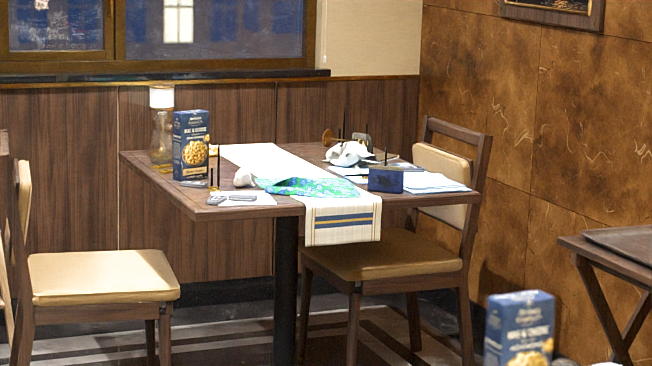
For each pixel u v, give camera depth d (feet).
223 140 15.822
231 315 15.852
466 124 15.637
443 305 16.381
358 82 16.394
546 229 14.053
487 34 15.035
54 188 15.096
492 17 14.905
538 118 14.083
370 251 13.192
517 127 14.512
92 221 15.371
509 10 14.401
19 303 12.778
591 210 13.218
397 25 16.492
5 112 14.672
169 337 11.947
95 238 15.432
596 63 12.991
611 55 12.741
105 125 15.179
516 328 6.443
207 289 16.165
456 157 13.232
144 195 15.564
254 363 14.187
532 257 14.360
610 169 12.863
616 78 12.684
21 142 14.821
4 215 14.926
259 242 16.321
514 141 14.591
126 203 15.494
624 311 12.771
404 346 14.908
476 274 15.606
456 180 13.199
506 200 14.832
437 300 16.533
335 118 16.373
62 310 11.578
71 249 15.341
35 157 14.925
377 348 14.809
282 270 13.007
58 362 14.023
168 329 11.918
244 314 15.908
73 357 14.194
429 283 13.031
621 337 11.114
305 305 13.959
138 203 15.555
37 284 11.748
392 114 16.692
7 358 14.097
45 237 15.181
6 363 13.942
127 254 12.808
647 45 12.187
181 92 15.469
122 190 15.438
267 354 14.490
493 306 6.457
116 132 15.251
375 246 13.398
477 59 15.292
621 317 12.824
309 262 13.650
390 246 13.418
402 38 16.561
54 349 14.432
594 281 10.862
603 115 12.926
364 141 13.953
